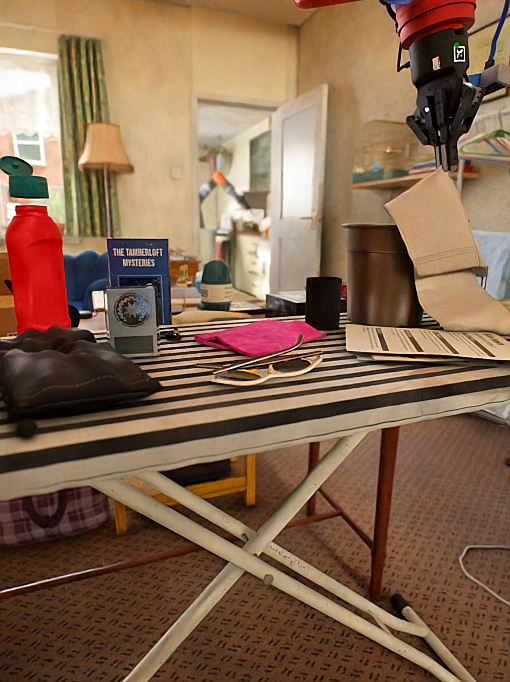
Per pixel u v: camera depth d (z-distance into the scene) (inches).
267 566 23.91
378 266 26.13
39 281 21.11
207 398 15.87
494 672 37.61
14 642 39.83
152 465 13.71
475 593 45.79
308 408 15.64
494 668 37.96
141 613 42.97
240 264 237.88
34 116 133.79
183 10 141.66
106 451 13.05
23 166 22.06
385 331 24.76
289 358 18.40
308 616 42.85
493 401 19.12
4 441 12.48
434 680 36.89
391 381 17.85
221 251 247.09
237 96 153.33
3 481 12.14
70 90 132.18
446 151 24.82
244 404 15.31
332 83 138.69
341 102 134.88
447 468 69.83
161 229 155.54
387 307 26.69
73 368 14.61
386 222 119.42
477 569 49.05
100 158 121.93
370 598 45.02
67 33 127.30
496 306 25.18
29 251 20.52
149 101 144.48
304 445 76.74
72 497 52.17
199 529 21.58
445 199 25.06
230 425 14.51
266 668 37.73
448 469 69.54
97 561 49.59
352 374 18.73
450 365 20.13
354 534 54.46
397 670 37.69
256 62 153.38
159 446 13.64
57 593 45.21
